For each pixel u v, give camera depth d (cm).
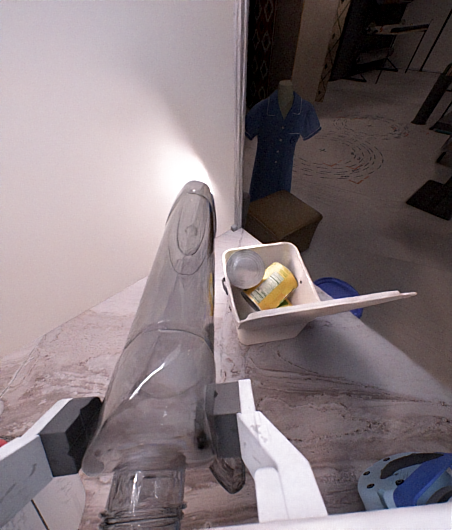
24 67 25.2
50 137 30.3
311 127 159.5
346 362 45.2
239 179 58.0
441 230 185.9
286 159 174.1
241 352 46.9
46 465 6.7
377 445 36.6
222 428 6.7
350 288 119.3
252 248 48.0
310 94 365.3
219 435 6.7
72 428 6.9
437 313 136.1
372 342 47.8
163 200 48.8
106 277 51.9
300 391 42.0
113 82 31.0
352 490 33.2
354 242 178.5
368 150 291.6
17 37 23.6
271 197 158.4
